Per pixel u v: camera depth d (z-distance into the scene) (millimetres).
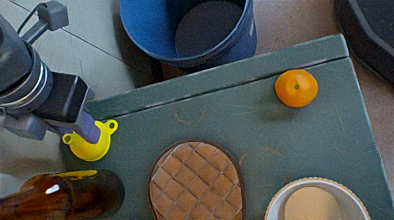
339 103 500
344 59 507
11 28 359
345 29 1013
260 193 510
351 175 485
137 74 1020
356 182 482
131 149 566
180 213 506
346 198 409
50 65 633
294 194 495
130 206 554
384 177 475
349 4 879
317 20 1136
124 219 554
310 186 483
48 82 399
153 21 1071
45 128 433
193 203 504
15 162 498
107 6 935
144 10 1014
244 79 538
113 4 978
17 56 336
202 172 506
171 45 1198
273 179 508
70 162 589
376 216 471
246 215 496
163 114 561
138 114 571
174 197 511
